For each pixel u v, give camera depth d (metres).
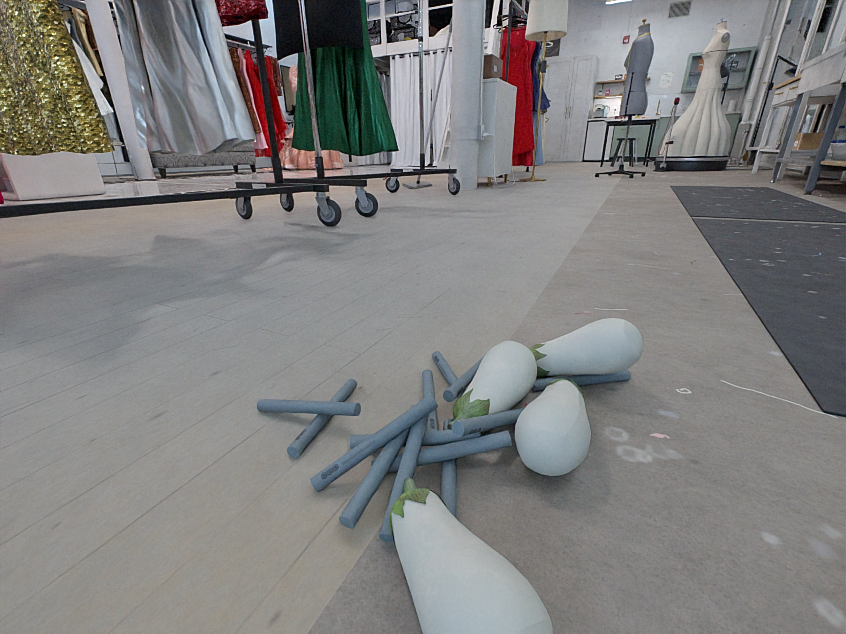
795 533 0.359
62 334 0.779
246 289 1.018
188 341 0.741
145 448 0.474
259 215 2.212
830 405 0.524
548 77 9.089
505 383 0.493
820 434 0.480
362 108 2.060
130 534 0.367
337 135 2.177
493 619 0.231
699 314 0.823
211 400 0.563
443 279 1.072
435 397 0.561
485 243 1.474
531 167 7.245
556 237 1.553
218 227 1.872
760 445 0.463
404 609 0.303
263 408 0.527
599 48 8.979
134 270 1.199
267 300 0.940
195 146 1.457
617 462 0.441
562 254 1.304
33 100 1.042
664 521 0.371
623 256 1.267
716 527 0.365
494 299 0.923
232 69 1.307
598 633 0.287
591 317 0.817
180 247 1.484
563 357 0.561
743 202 2.352
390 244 1.482
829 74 2.711
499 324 0.791
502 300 0.917
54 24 0.929
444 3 8.015
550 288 0.990
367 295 0.962
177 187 4.078
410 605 0.306
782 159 3.336
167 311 0.883
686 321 0.792
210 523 0.376
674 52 8.437
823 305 0.845
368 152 2.120
